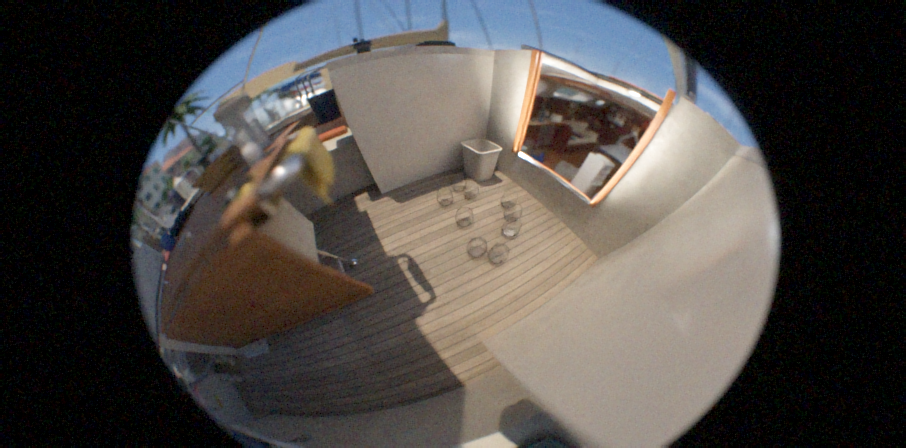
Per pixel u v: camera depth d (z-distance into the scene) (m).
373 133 0.685
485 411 0.282
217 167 0.171
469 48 0.374
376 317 0.691
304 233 0.442
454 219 0.964
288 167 0.144
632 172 0.424
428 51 0.352
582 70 0.412
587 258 0.824
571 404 0.086
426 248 0.873
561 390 0.122
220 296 0.131
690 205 0.220
